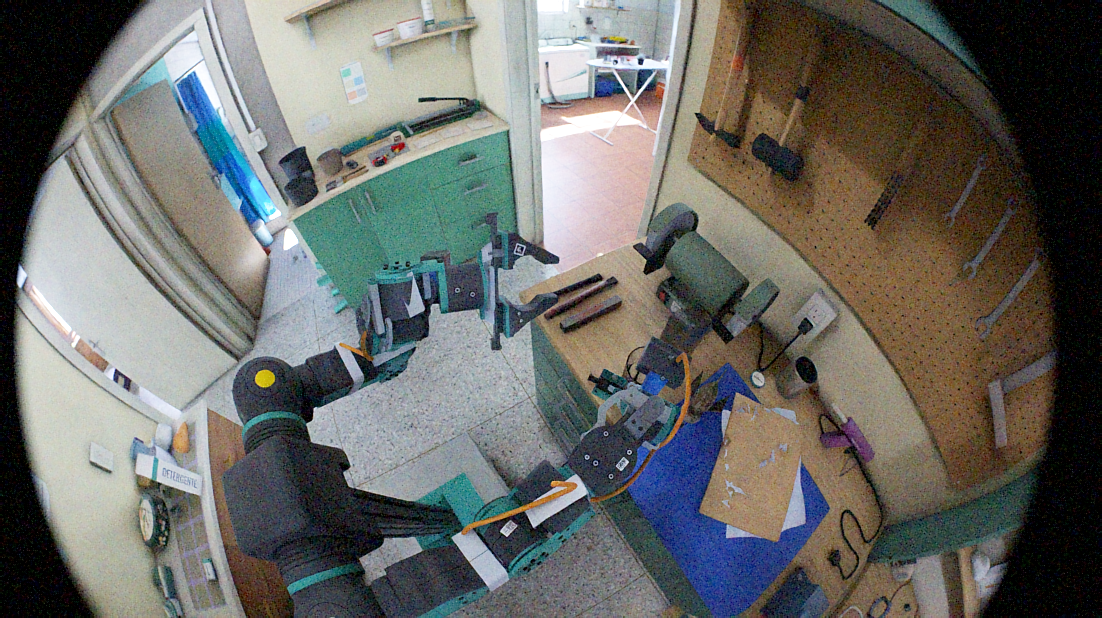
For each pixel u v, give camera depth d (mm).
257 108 921
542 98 3483
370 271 1639
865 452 435
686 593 738
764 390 640
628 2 2891
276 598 541
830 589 369
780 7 228
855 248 390
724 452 569
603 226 2218
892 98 170
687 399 357
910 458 357
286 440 264
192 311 1248
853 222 372
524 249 380
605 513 1293
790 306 621
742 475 542
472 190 1563
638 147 2911
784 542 458
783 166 407
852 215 368
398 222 1515
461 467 971
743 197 589
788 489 511
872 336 427
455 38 1143
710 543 483
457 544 310
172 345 1213
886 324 374
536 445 1467
